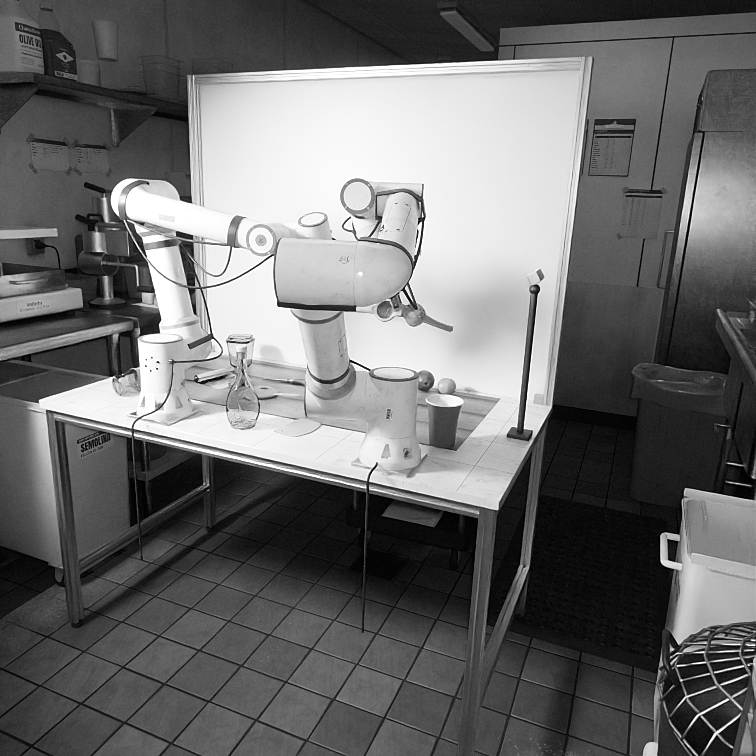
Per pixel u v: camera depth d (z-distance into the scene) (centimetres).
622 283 390.5
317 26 481.2
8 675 187.1
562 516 292.5
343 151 210.5
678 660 111.4
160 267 178.5
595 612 223.9
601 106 372.4
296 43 458.1
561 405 422.7
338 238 218.6
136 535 227.6
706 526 160.7
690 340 316.9
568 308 406.4
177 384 174.1
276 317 236.2
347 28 524.8
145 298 270.5
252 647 202.5
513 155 189.3
